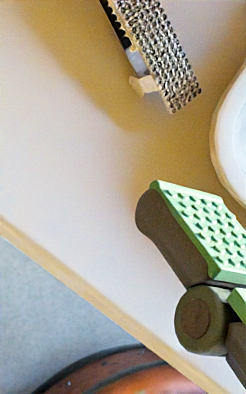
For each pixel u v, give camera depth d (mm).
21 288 1210
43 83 263
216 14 289
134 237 280
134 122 278
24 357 1218
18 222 262
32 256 283
